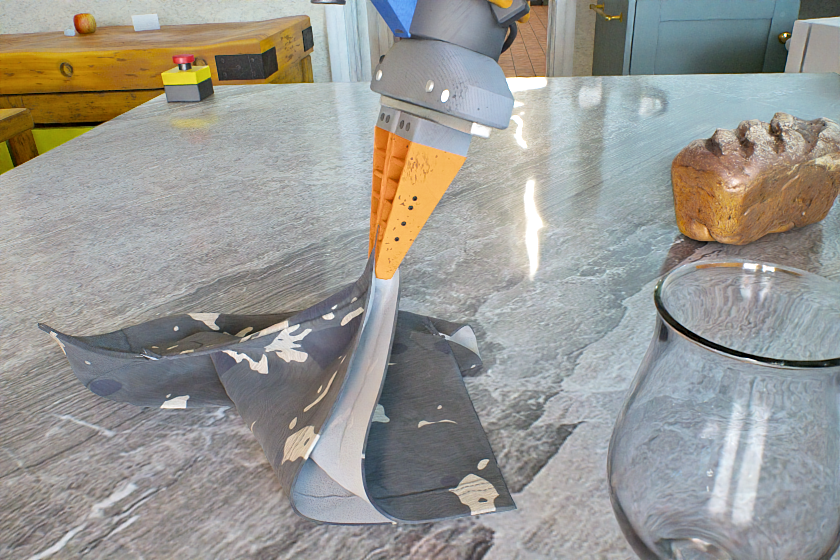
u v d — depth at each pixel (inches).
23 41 91.99
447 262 22.93
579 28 96.26
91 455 14.99
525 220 25.89
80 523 13.20
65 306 21.36
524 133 36.81
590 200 27.46
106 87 80.20
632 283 21.00
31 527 13.15
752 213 21.82
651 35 74.76
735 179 20.94
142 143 38.75
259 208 28.38
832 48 56.26
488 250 23.63
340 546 12.45
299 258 23.76
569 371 17.02
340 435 13.43
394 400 15.93
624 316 19.26
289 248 24.57
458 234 24.99
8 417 16.34
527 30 296.87
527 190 28.83
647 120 38.13
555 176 30.28
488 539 12.44
